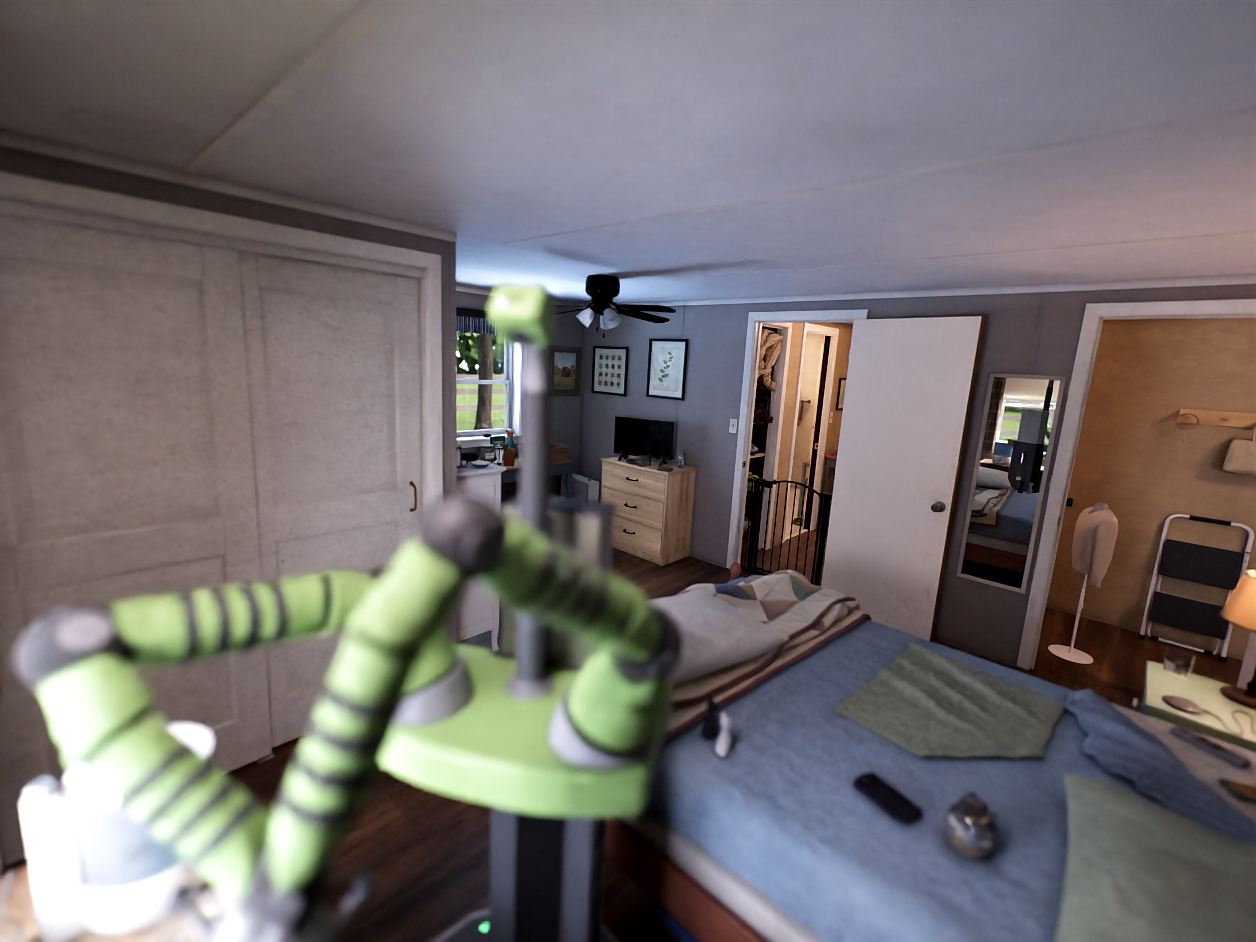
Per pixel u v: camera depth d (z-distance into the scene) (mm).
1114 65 941
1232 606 1985
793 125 1222
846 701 1831
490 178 1700
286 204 2018
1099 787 1367
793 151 1367
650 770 883
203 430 1971
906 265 2729
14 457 1658
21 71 1179
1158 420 3742
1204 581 3597
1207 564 3591
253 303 2044
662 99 1132
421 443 2603
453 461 2677
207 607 773
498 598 679
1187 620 3640
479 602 3056
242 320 1997
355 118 1310
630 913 1735
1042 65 949
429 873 1833
